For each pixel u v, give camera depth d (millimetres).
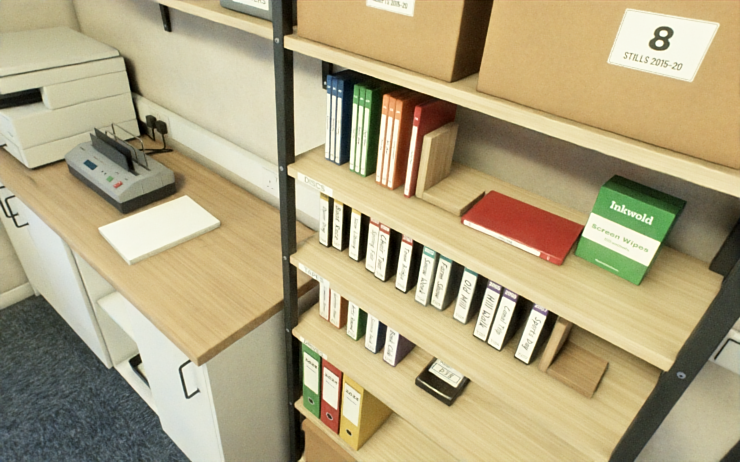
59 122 1760
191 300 1278
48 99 1703
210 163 1865
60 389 2018
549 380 918
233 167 1699
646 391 912
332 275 1127
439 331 1004
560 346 940
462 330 1010
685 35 511
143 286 1310
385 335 1268
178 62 1717
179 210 1585
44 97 1712
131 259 1371
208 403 1284
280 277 1375
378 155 956
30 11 1961
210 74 1620
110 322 1879
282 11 852
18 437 1843
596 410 871
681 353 636
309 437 1592
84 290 1755
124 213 1570
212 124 1740
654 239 730
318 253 1190
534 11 596
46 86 1681
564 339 945
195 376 1259
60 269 1804
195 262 1405
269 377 1420
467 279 961
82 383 2047
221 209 1637
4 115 1667
